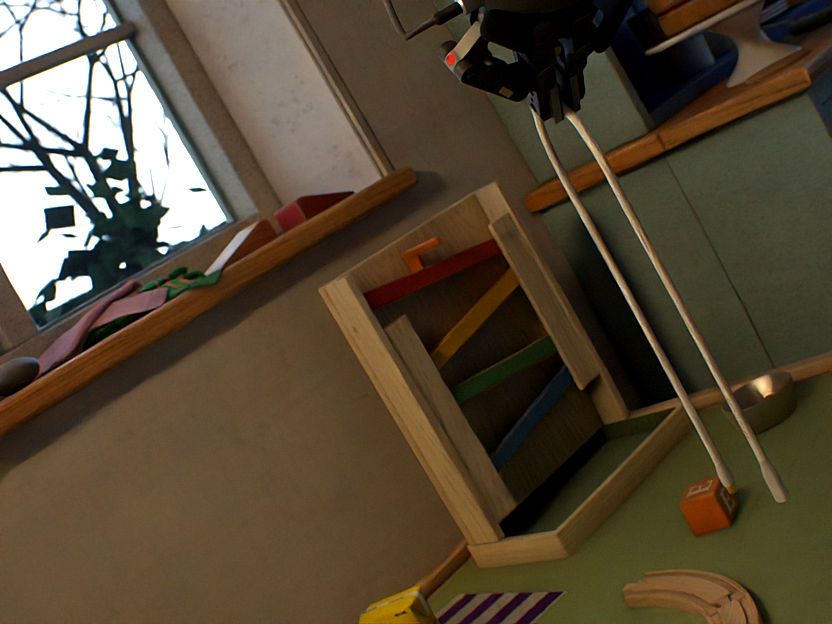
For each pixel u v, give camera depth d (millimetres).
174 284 1302
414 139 1573
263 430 1289
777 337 1535
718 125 1434
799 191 1425
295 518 1282
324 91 1518
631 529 1207
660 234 1581
